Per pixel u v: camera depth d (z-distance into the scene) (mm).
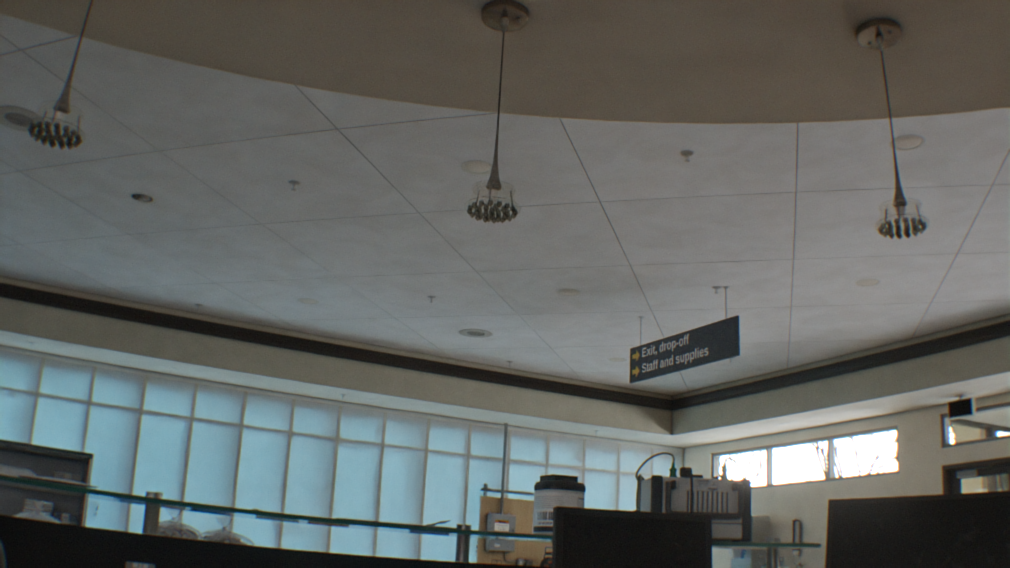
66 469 9039
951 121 4589
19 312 8503
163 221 6778
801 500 10951
